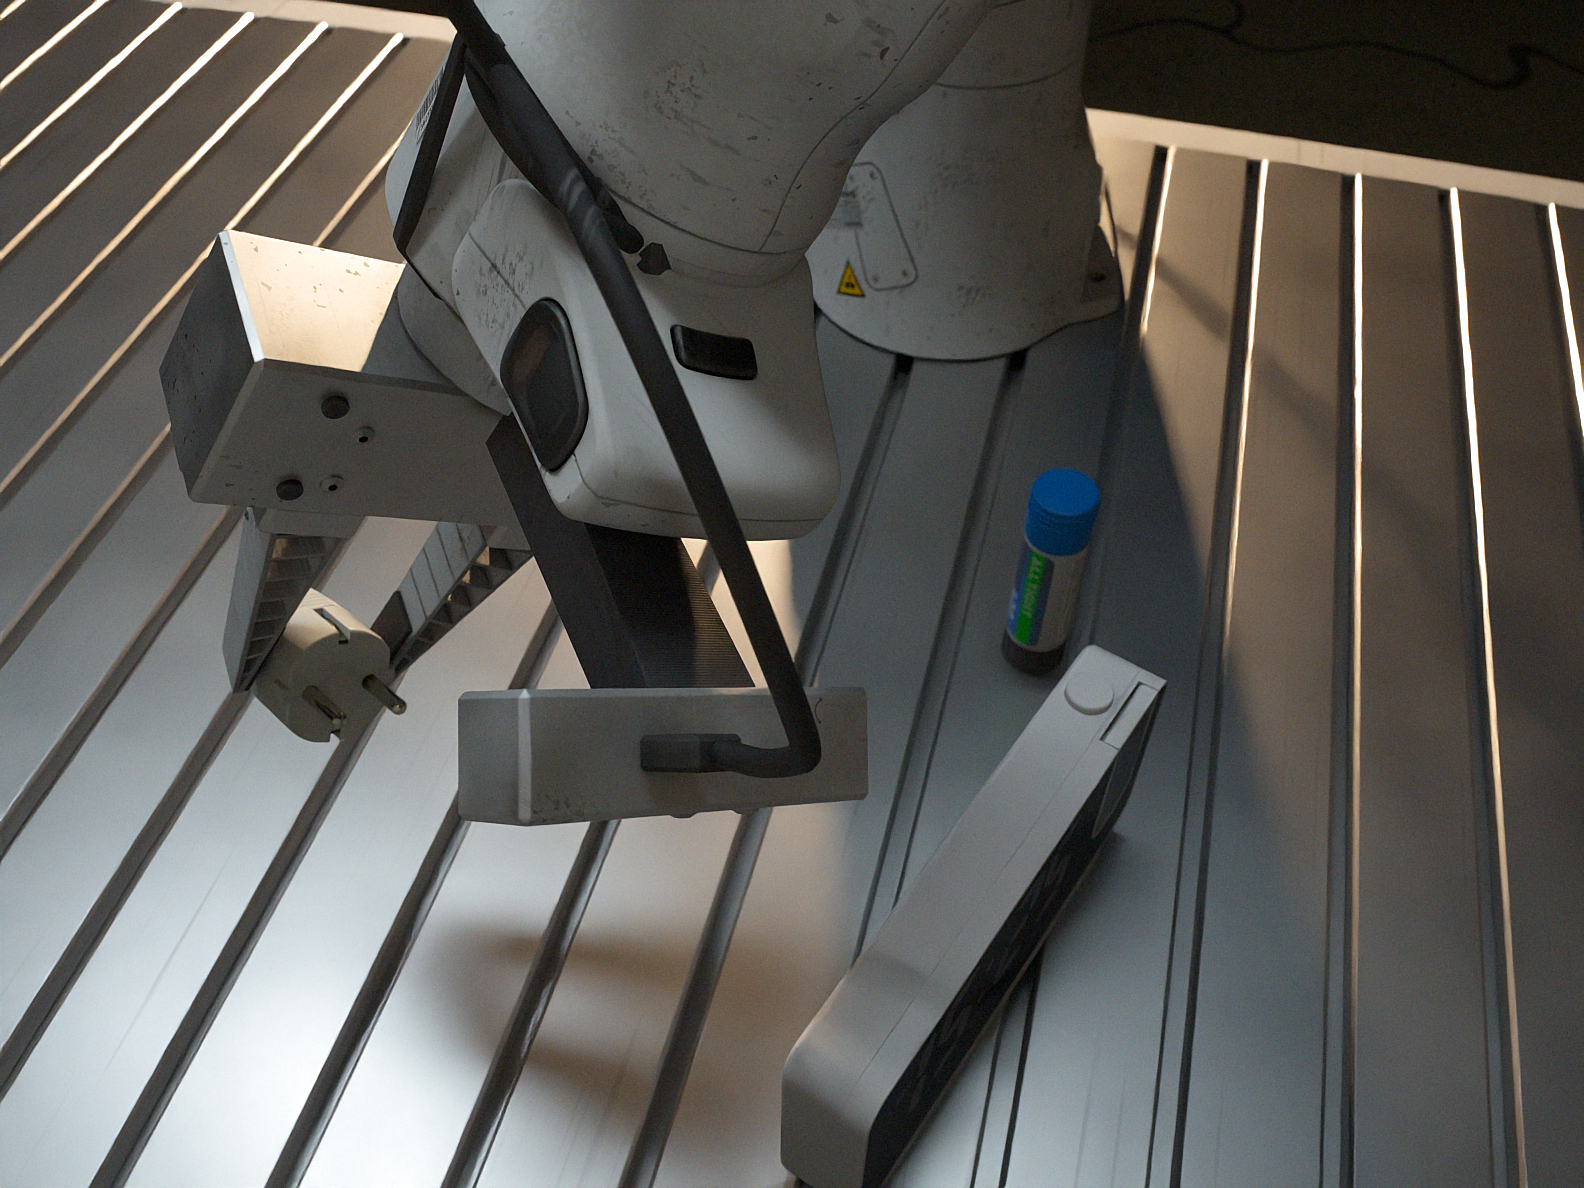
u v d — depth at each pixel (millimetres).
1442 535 654
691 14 260
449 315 325
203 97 893
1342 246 819
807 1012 502
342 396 320
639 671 290
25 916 523
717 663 304
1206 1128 476
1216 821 554
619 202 283
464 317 300
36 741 574
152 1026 496
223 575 633
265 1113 476
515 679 597
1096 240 783
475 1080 485
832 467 311
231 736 576
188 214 811
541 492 323
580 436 278
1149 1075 487
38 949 514
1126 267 784
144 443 687
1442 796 562
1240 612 623
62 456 681
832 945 518
